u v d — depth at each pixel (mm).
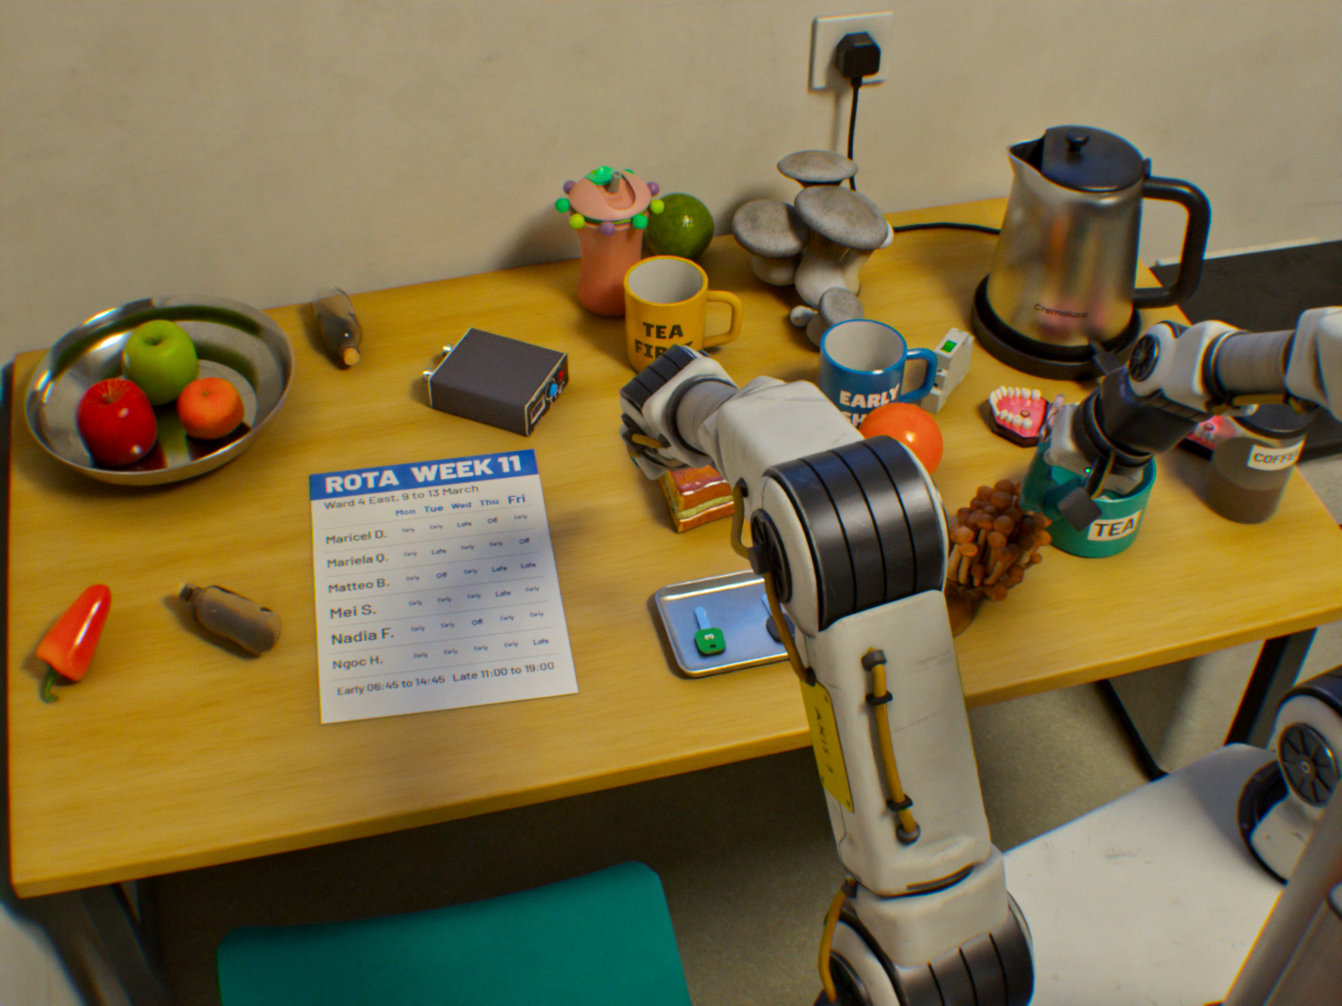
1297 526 1539
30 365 1685
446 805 1313
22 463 1580
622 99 1713
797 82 1753
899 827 899
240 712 1371
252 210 1684
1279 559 1508
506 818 2185
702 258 1818
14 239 1625
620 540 1517
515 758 1344
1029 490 1370
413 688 1391
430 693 1388
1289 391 1047
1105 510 1460
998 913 936
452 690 1390
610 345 1711
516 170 1738
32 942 1355
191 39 1534
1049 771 2246
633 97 1714
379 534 1516
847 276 1762
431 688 1391
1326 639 2053
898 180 1879
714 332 1728
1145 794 1193
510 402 1591
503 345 1650
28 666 1399
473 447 1602
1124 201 1571
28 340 1712
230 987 1490
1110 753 2267
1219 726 2123
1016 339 1684
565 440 1610
